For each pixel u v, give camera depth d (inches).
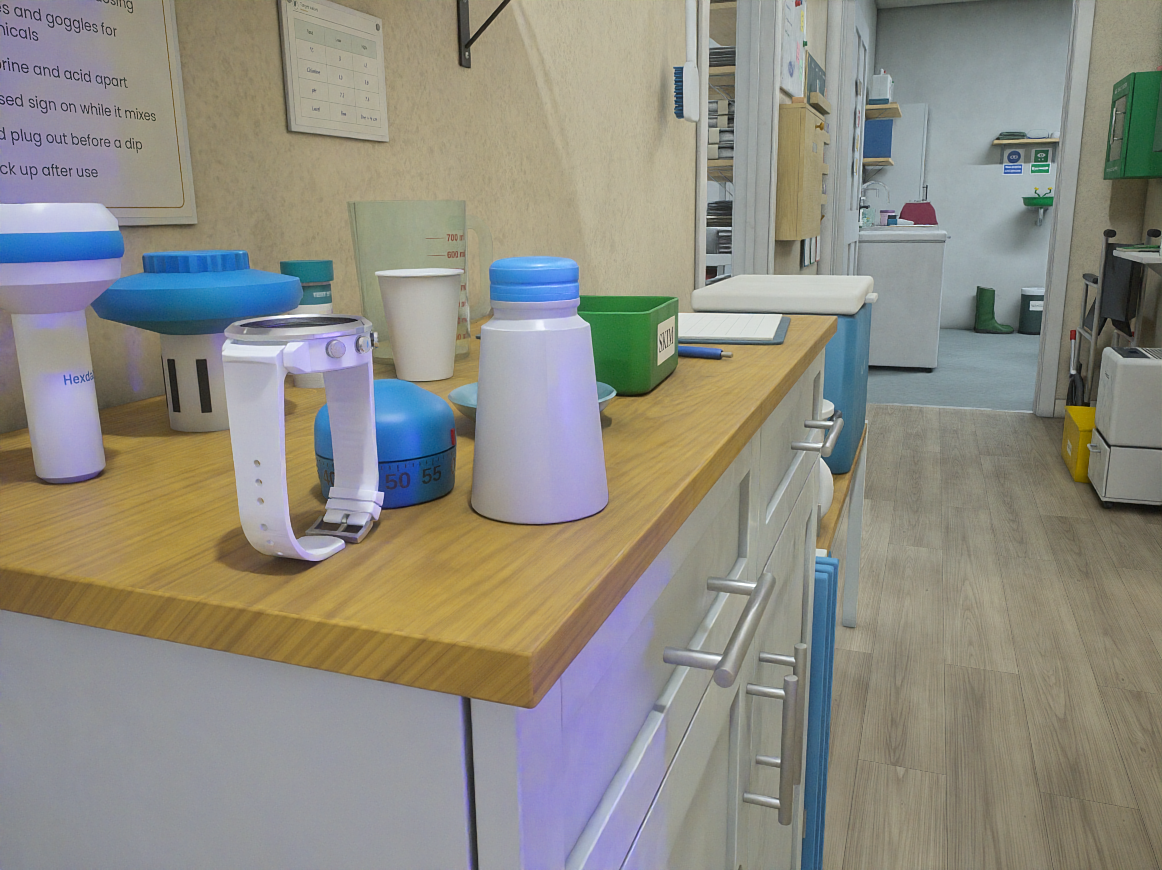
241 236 30.86
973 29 288.22
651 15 71.71
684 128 83.17
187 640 12.82
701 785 24.88
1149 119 143.26
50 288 16.73
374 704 12.50
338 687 12.66
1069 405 156.09
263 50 31.24
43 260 16.42
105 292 20.65
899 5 291.28
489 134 47.33
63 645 14.48
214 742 13.76
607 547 14.23
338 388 14.90
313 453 20.15
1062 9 278.81
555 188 55.99
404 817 12.76
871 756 68.51
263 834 13.83
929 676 80.09
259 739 13.42
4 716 15.41
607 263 65.89
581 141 59.52
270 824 13.73
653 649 19.14
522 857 12.29
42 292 16.75
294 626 12.07
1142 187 164.55
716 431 21.60
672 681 20.47
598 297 30.45
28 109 23.09
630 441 20.78
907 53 296.18
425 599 12.40
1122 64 161.54
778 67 124.60
